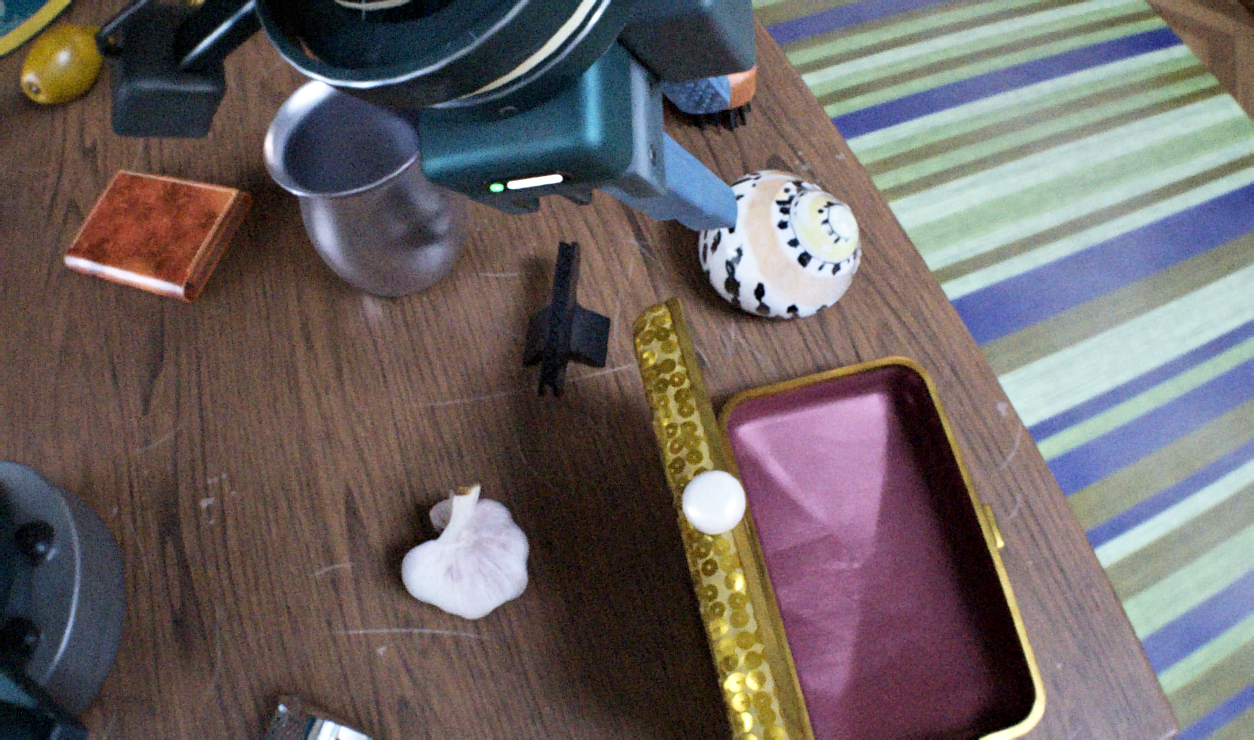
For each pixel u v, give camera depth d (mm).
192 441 473
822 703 383
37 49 569
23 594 381
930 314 471
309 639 418
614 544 429
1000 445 434
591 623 412
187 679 411
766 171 463
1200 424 1351
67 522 404
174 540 446
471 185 177
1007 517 417
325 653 414
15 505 411
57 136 604
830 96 1728
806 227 426
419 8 178
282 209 542
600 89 161
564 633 411
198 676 412
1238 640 1182
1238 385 1375
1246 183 1567
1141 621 1220
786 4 1862
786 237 430
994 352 1446
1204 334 1425
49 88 578
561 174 170
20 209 573
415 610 421
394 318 497
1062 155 1624
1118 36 1770
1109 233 1535
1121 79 1709
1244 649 1174
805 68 1768
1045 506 417
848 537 417
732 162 527
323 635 418
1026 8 1821
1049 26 1791
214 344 500
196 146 577
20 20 652
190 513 453
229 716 402
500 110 160
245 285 518
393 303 502
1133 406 1379
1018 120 1670
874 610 400
